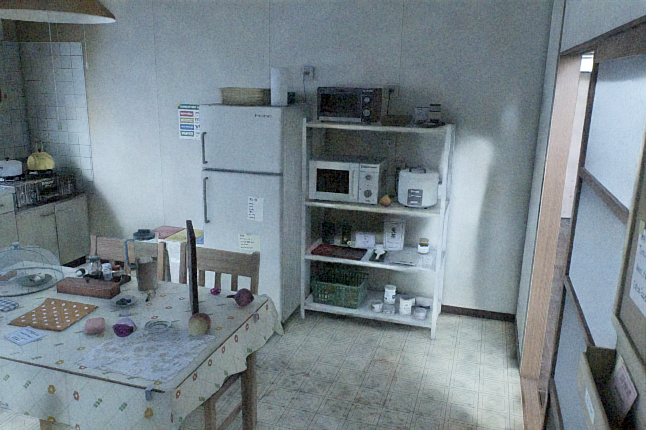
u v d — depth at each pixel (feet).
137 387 5.214
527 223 11.315
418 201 10.665
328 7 11.624
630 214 3.280
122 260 8.344
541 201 9.015
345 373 9.799
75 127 14.290
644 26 3.875
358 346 10.796
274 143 10.415
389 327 11.651
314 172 11.175
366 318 12.063
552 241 9.105
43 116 14.516
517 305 11.827
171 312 6.820
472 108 11.230
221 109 10.580
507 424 8.443
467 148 11.448
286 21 11.967
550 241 9.115
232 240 11.199
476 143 11.370
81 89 13.957
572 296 5.671
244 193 10.861
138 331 6.286
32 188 13.081
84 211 14.690
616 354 3.437
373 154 12.084
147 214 14.278
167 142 13.587
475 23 10.835
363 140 12.077
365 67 11.688
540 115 10.742
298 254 12.039
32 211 12.991
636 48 4.039
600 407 2.915
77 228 14.495
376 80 11.683
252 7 12.123
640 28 3.980
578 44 6.583
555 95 8.571
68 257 14.276
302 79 12.167
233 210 11.027
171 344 6.000
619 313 3.402
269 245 10.968
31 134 14.777
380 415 8.599
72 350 5.837
